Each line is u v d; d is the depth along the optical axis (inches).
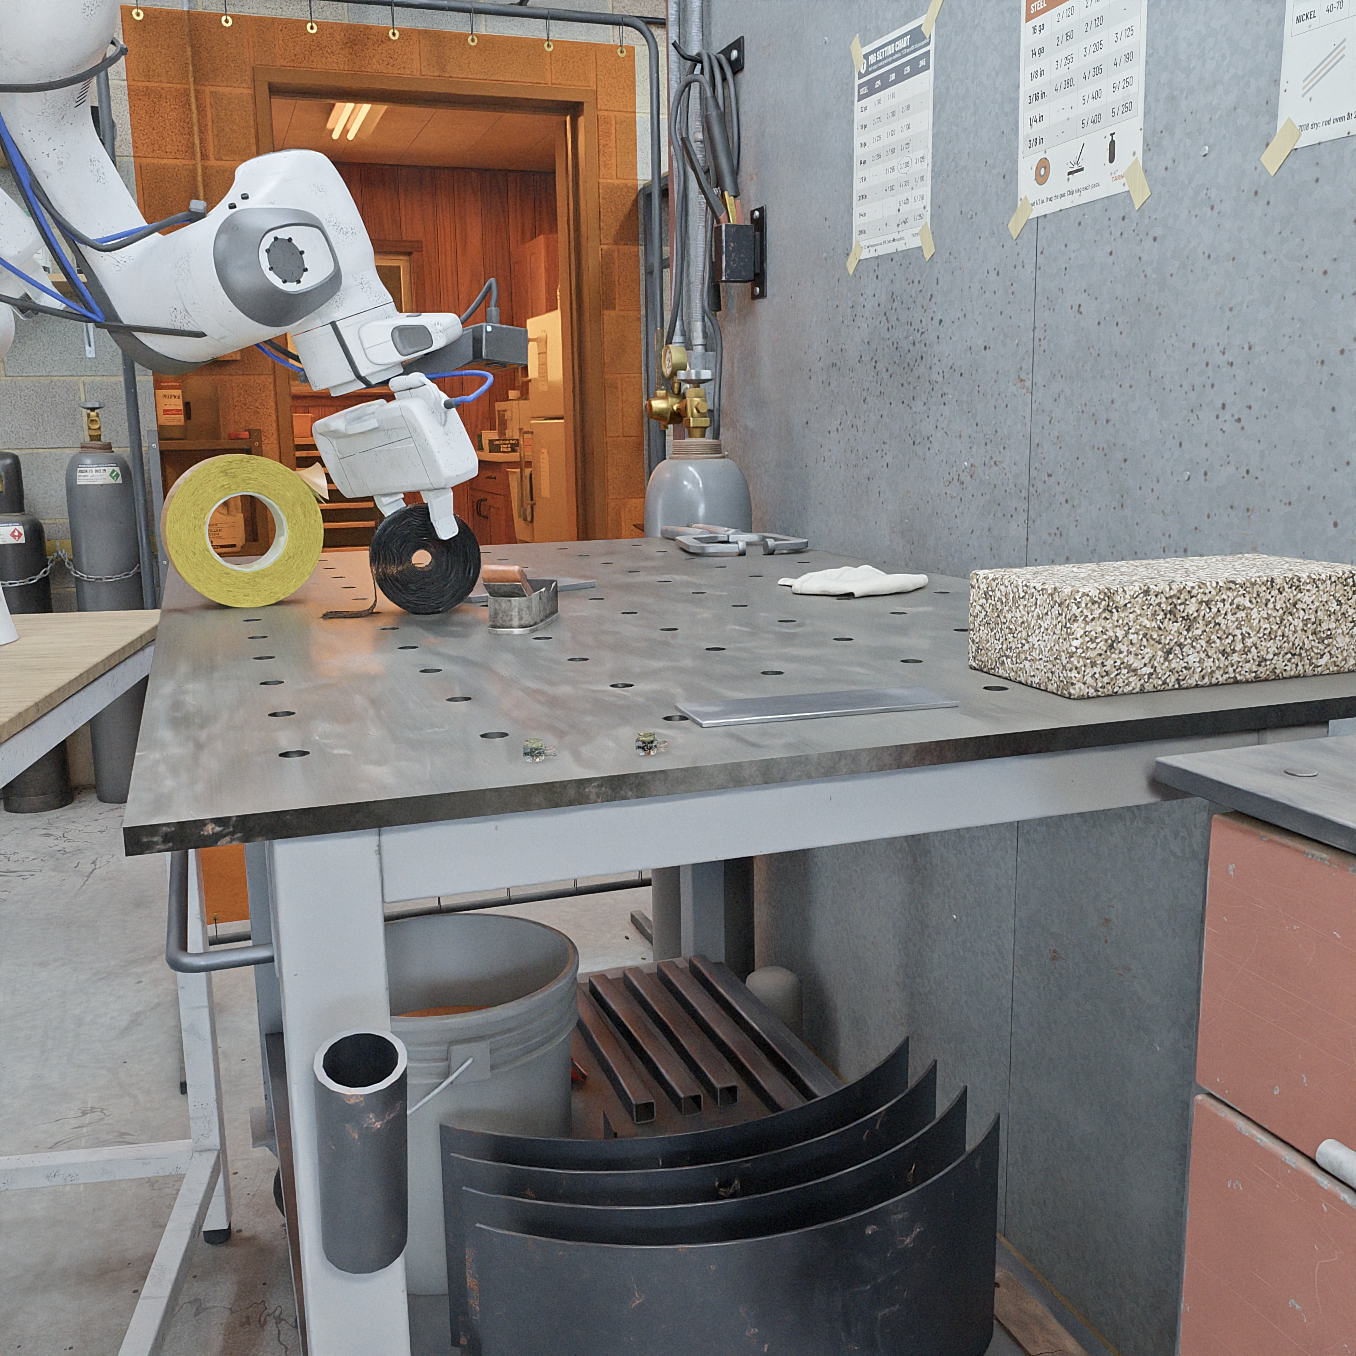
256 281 38.23
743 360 91.58
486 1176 40.65
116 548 148.00
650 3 166.33
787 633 40.28
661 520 84.28
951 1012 71.75
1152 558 53.70
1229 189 48.23
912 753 26.50
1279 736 32.67
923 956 74.19
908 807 29.73
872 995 80.55
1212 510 50.31
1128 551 55.06
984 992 68.41
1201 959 35.41
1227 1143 24.69
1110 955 58.31
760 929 96.85
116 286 40.07
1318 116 44.22
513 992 53.83
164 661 37.22
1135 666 30.52
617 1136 56.95
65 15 34.36
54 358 150.93
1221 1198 24.96
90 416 147.32
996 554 64.24
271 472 47.71
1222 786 23.41
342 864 25.44
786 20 81.19
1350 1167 19.78
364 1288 27.08
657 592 50.47
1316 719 29.87
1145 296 52.88
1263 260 46.98
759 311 88.39
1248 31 46.81
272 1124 68.43
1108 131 54.15
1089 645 30.00
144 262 39.65
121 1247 69.72
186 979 67.04
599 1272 36.50
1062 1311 45.55
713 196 85.94
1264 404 47.46
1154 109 51.56
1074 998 61.07
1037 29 58.01
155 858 132.95
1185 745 32.05
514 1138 42.01
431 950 53.87
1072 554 58.62
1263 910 23.36
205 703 31.42
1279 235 46.21
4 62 35.18
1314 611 32.01
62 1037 94.00
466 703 30.93
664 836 27.85
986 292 63.30
